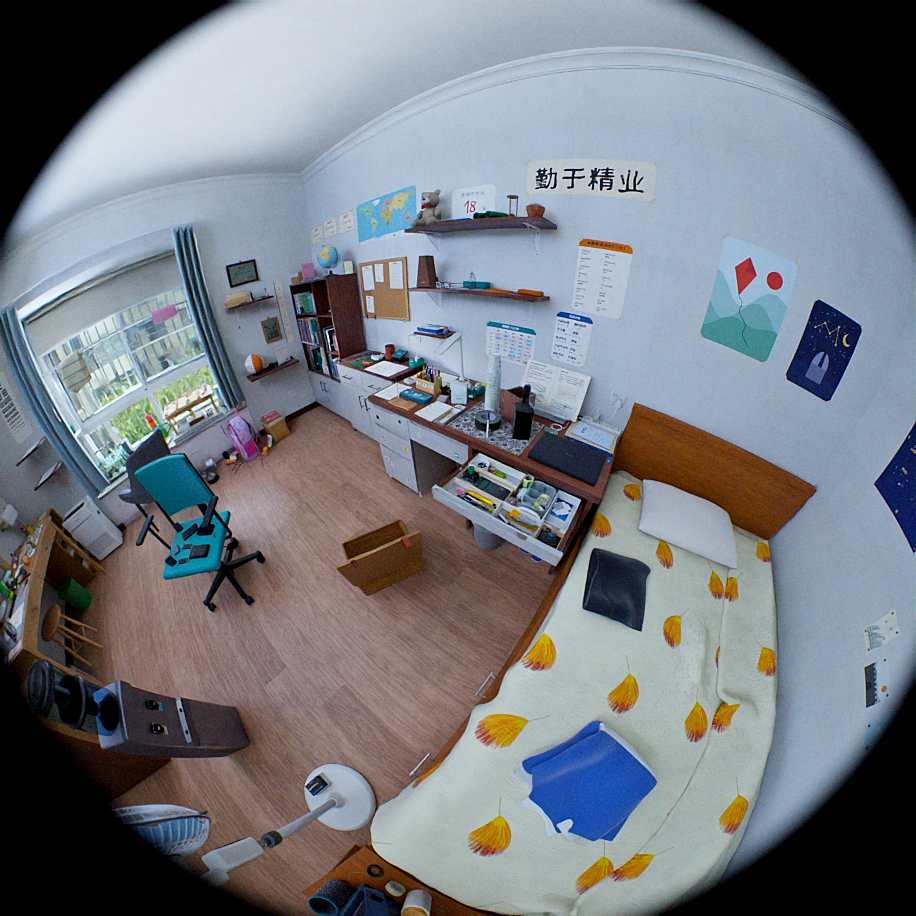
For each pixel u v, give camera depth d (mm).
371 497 1914
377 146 1095
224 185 1057
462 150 922
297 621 1136
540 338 1372
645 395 1169
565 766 368
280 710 739
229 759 444
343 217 1625
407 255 1542
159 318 1240
